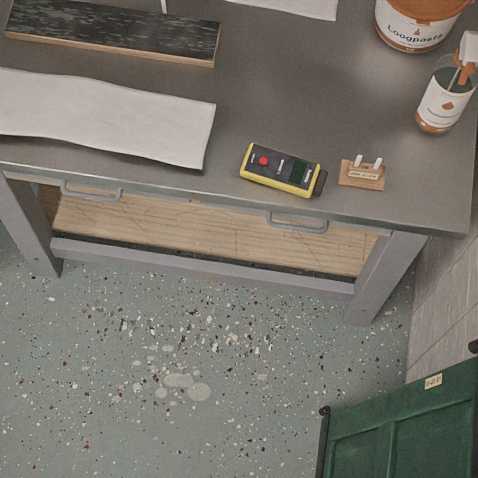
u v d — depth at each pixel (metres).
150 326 2.432
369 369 2.401
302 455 2.322
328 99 1.687
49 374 2.384
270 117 1.672
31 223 2.083
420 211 1.612
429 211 1.612
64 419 2.345
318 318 2.447
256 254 2.275
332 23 1.743
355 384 2.387
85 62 1.706
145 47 1.693
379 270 1.984
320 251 2.281
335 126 1.667
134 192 1.783
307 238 2.292
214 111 1.642
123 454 2.316
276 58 1.715
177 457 2.316
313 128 1.665
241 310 2.452
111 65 1.705
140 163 1.636
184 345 2.416
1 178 1.822
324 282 2.274
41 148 1.643
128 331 2.427
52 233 2.307
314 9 1.750
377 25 1.717
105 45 1.694
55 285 2.468
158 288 2.470
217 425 2.345
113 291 2.465
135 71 1.701
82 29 1.704
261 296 2.466
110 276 2.479
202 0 1.757
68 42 1.701
